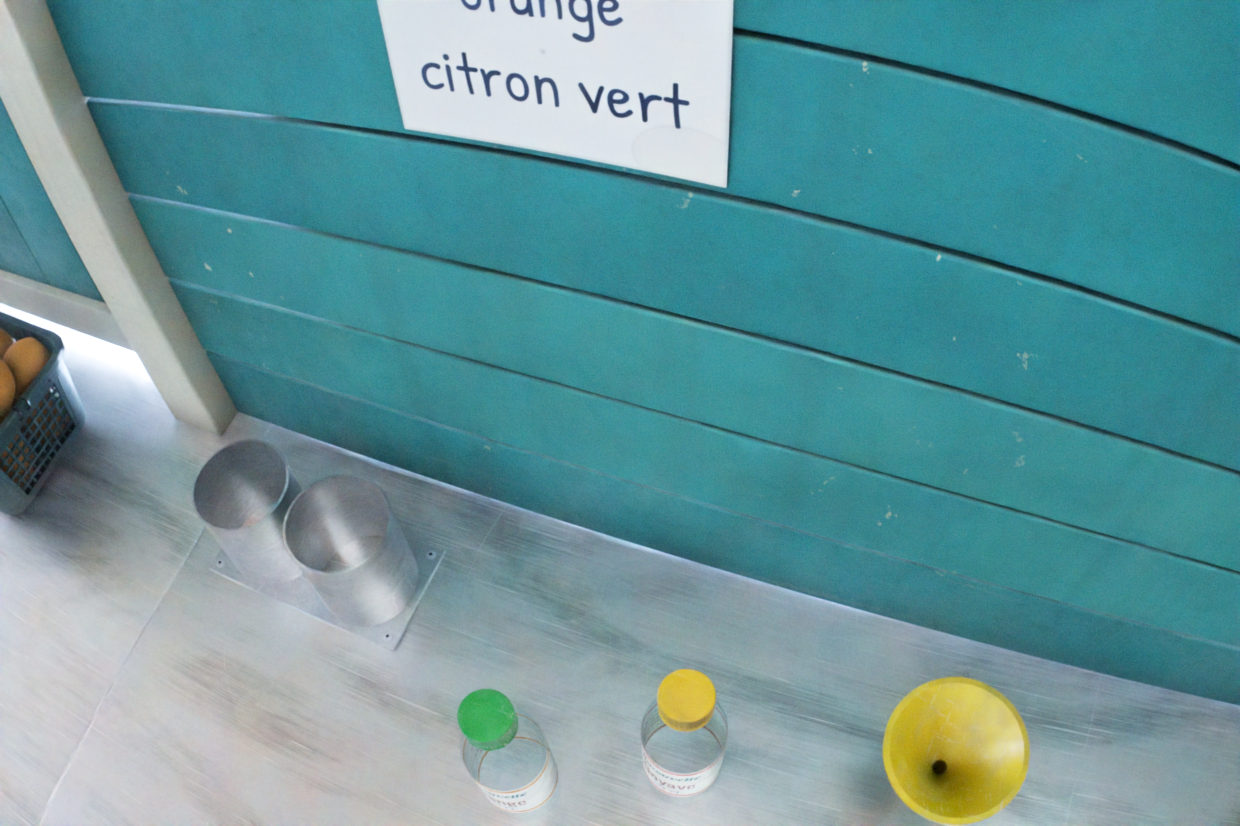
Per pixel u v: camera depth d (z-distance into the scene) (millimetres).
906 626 825
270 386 919
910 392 588
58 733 766
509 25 474
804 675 802
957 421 591
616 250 588
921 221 482
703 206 533
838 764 749
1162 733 732
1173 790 696
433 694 803
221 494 865
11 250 996
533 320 674
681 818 727
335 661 823
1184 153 381
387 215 641
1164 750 722
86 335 1102
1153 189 403
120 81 622
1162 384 495
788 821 721
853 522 726
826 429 649
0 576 877
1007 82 396
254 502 913
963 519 670
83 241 767
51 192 722
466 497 931
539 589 866
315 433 963
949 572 736
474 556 889
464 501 928
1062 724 751
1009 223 459
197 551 898
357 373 829
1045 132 408
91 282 968
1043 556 668
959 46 392
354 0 496
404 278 691
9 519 924
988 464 612
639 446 752
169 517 924
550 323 670
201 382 928
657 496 803
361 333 775
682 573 871
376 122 571
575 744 772
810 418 646
